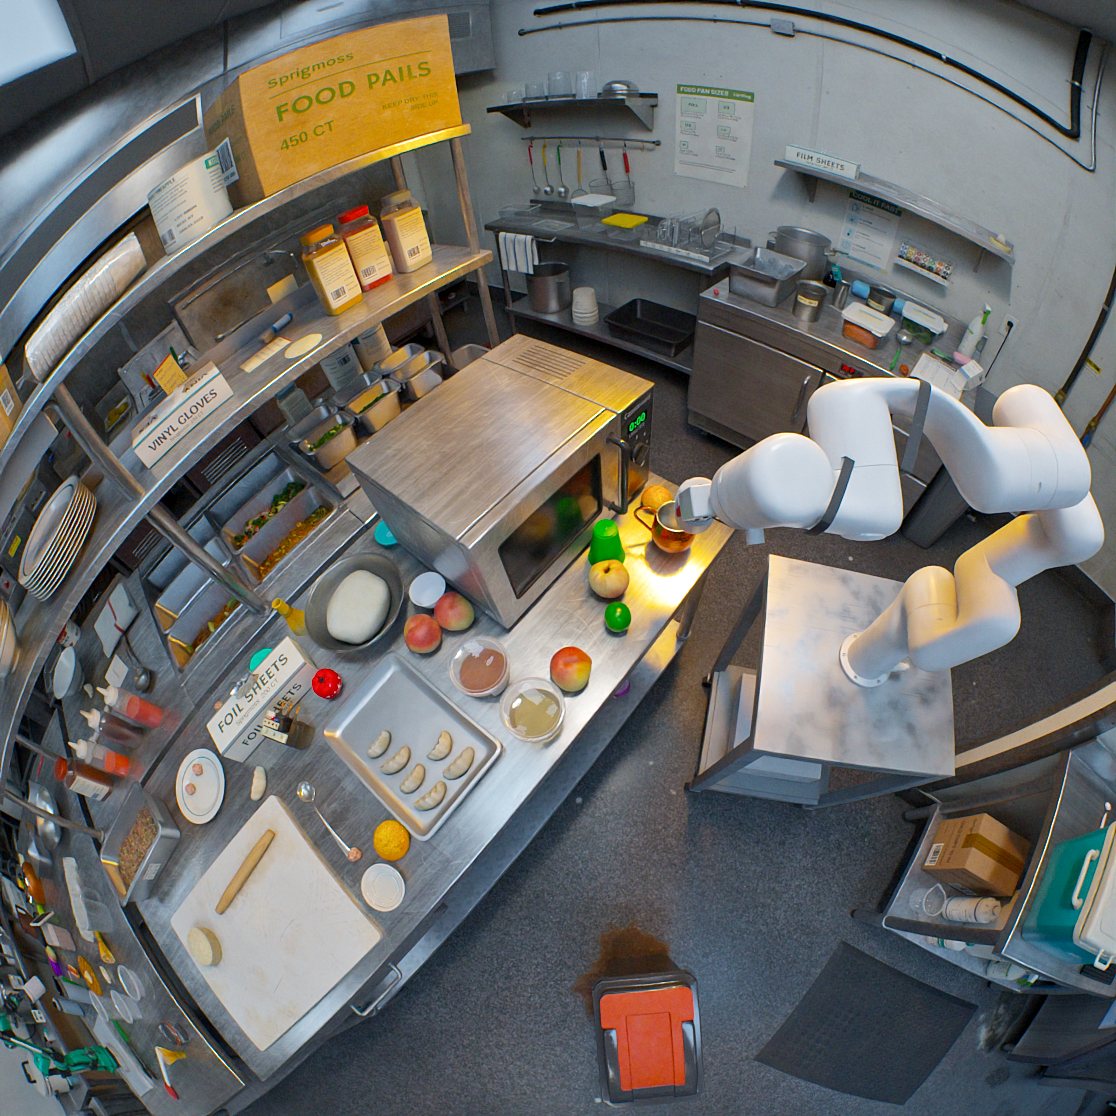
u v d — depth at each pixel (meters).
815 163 1.285
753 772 1.386
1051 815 0.680
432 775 0.815
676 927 1.372
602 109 1.663
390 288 0.868
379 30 0.289
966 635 0.529
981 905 0.911
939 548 2.085
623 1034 0.840
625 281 2.629
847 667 0.877
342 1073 1.016
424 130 0.586
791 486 0.329
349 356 1.323
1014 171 0.730
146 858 0.601
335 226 2.407
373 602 0.922
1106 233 0.520
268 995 0.561
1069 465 0.289
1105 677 0.671
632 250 1.979
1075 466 0.288
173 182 0.306
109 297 0.346
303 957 0.617
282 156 0.423
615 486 0.986
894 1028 1.048
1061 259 0.895
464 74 1.562
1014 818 1.088
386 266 0.859
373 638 0.941
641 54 1.244
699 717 1.745
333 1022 0.631
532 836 1.322
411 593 0.955
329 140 0.466
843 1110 0.870
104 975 0.425
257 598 0.961
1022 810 1.033
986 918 0.872
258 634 0.987
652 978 0.960
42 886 0.496
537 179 2.284
